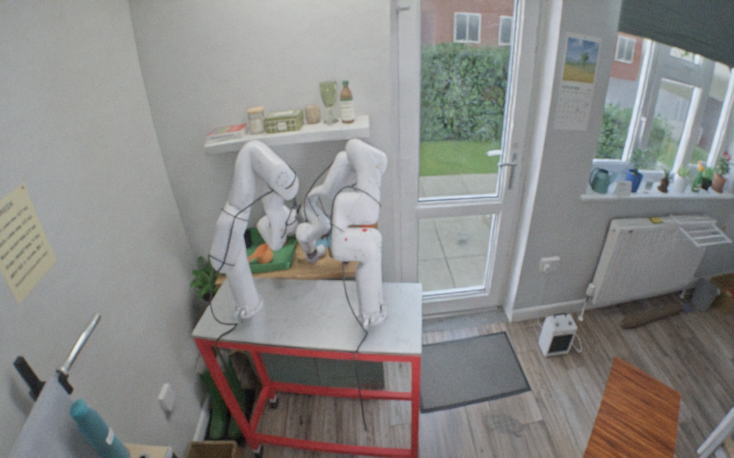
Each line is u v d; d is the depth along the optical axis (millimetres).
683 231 1987
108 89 1021
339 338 1137
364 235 1041
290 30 1302
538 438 1713
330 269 1501
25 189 642
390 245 1940
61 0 687
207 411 1735
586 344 2216
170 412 1383
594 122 1712
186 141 1451
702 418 1654
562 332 2027
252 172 1015
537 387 1972
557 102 1628
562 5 1378
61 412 589
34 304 672
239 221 978
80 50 831
